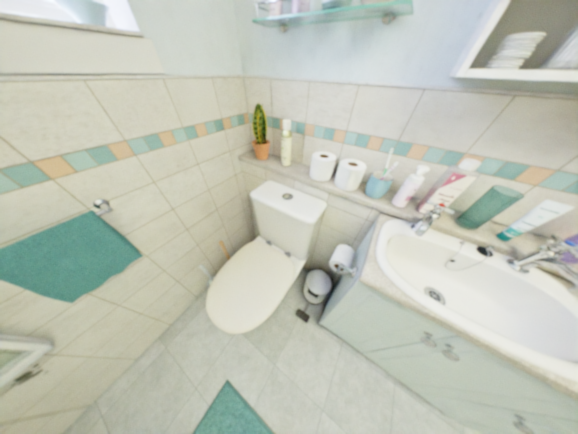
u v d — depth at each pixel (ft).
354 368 2.879
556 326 1.273
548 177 1.420
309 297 3.464
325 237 3.043
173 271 2.810
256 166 2.871
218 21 1.923
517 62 1.017
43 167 1.298
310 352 3.026
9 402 1.689
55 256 1.400
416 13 1.312
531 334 1.362
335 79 1.864
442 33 1.300
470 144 1.560
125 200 1.835
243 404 2.518
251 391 2.643
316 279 3.234
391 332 1.798
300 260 3.018
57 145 1.311
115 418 2.408
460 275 1.730
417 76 1.507
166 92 1.760
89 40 1.238
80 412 2.400
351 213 2.369
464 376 1.527
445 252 1.694
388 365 2.437
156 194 2.085
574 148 1.264
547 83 1.182
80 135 1.389
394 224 1.867
